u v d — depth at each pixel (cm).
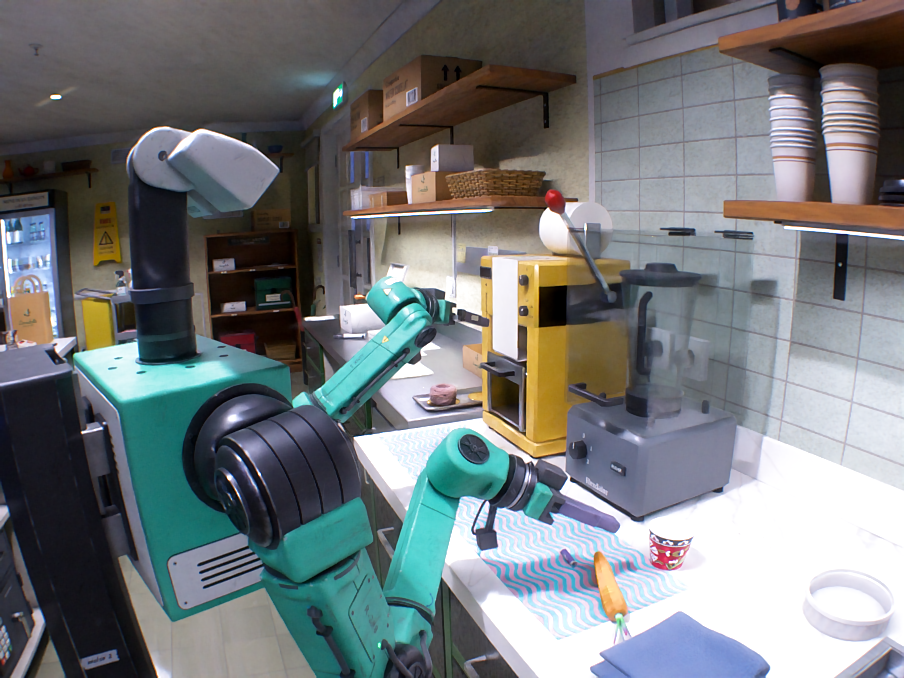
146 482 42.4
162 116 445.2
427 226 263.9
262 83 382.4
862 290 83.1
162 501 43.6
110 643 43.9
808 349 95.0
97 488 46.2
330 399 90.3
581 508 75.2
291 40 290.3
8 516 156.3
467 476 68.9
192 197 55.1
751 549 83.0
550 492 71.2
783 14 74.2
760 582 74.1
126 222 504.8
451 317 104.0
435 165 196.6
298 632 45.3
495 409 136.3
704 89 108.8
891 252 77.0
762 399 106.1
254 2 225.1
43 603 40.1
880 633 58.1
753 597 70.9
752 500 99.0
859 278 83.4
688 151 116.4
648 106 125.4
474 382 180.5
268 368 50.0
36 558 39.1
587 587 77.0
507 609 73.0
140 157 46.2
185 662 170.9
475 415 154.3
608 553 85.4
